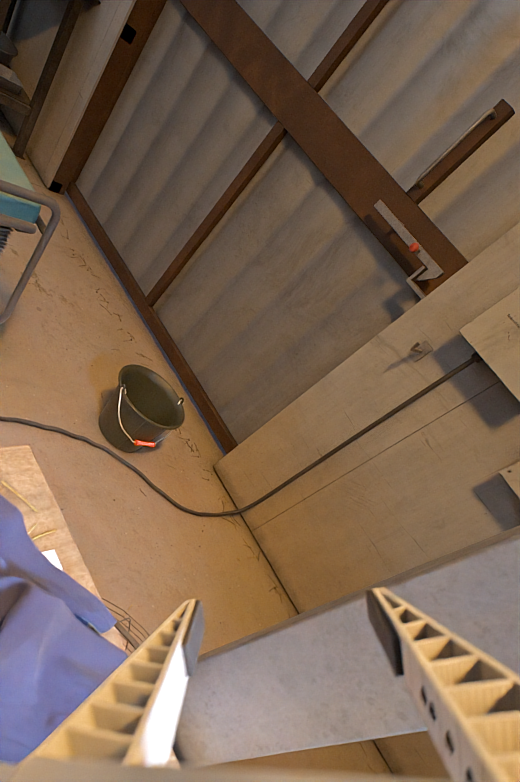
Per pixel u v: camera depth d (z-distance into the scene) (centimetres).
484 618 23.9
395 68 167.6
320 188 190.5
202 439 237.1
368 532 180.6
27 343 200.0
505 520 150.2
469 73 153.8
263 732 34.6
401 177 170.7
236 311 225.1
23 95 270.7
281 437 200.3
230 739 36.9
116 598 157.8
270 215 206.5
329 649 30.0
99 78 243.7
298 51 190.6
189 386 246.6
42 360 199.7
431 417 160.3
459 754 8.2
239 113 209.8
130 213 262.3
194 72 224.1
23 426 174.3
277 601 204.3
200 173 227.8
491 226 155.3
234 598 190.0
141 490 192.2
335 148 181.1
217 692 37.2
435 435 160.2
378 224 174.5
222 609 183.0
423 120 164.0
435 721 9.4
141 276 265.4
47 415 184.3
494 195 153.7
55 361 204.2
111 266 279.9
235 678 35.7
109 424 191.1
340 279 190.1
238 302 223.7
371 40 172.7
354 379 176.0
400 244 170.5
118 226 270.0
